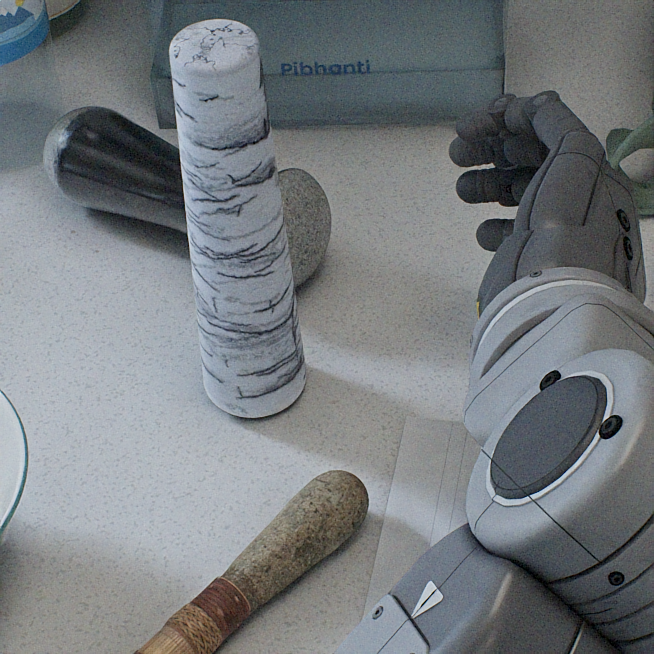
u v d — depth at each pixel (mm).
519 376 480
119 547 668
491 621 418
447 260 782
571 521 410
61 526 678
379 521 671
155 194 772
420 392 721
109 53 921
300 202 736
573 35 908
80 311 770
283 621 638
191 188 636
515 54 898
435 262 781
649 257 775
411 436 702
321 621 637
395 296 766
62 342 756
